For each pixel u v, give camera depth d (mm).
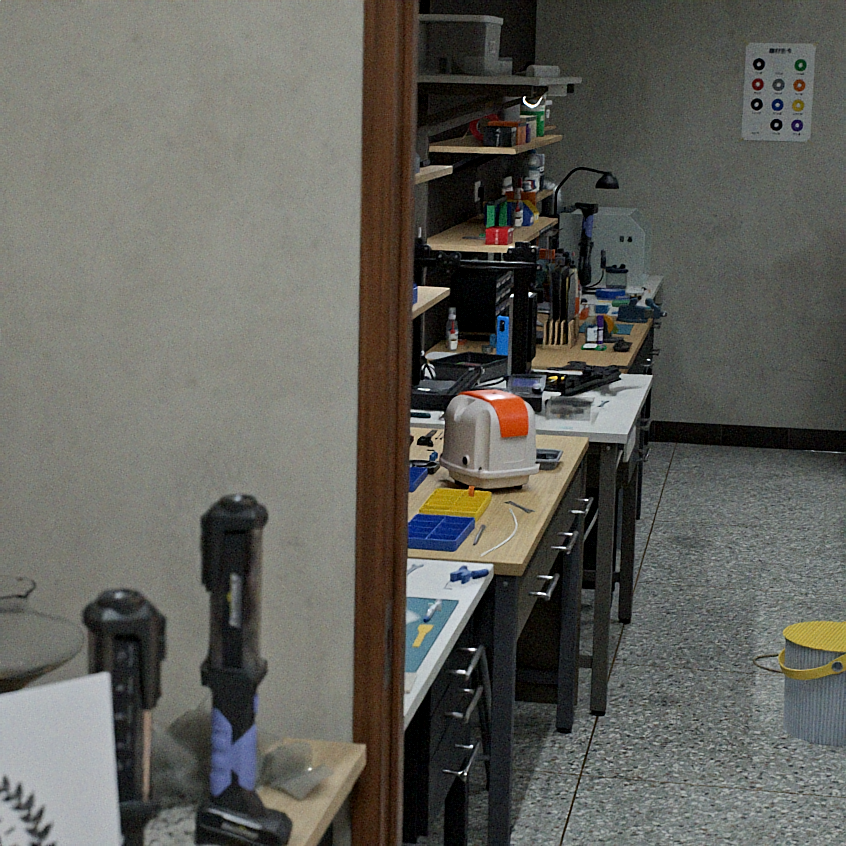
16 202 2198
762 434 8625
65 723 1427
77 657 2286
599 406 5215
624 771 4619
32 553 2272
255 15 2110
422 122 4792
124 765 1512
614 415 5084
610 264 8112
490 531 3785
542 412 5105
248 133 2135
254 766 1889
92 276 2198
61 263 2202
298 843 1902
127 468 2232
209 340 2186
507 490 4155
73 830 1436
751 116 8386
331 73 2107
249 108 2130
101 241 2188
